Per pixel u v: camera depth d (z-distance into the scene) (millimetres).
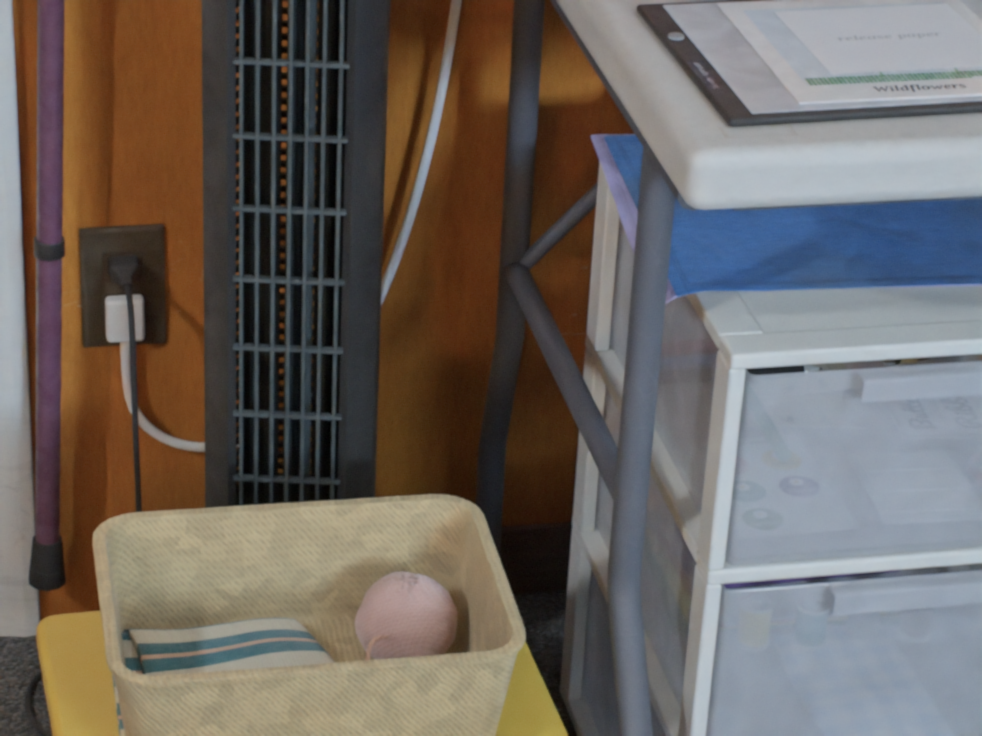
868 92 1648
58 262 2149
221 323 2010
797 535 2150
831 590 2129
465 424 2368
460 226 2267
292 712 1782
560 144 2248
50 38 2049
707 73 1668
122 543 1917
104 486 2321
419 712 1805
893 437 2477
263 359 2077
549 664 2368
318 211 1957
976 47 1724
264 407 2083
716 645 2045
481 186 2252
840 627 2085
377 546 1964
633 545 1864
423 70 2186
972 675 2384
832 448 2468
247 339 2079
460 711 1811
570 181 2267
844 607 2108
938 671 2387
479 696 1807
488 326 2322
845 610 2107
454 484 2398
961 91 1657
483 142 2231
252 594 1959
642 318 1773
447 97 2203
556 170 2259
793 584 2134
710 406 2415
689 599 2113
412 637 1891
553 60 2207
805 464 1968
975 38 1738
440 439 2371
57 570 2290
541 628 2417
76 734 1848
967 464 2511
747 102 1628
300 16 1951
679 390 2399
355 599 1978
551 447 2401
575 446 2406
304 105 1964
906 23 1757
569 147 2251
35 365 2247
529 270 2169
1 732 2241
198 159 2183
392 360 2319
